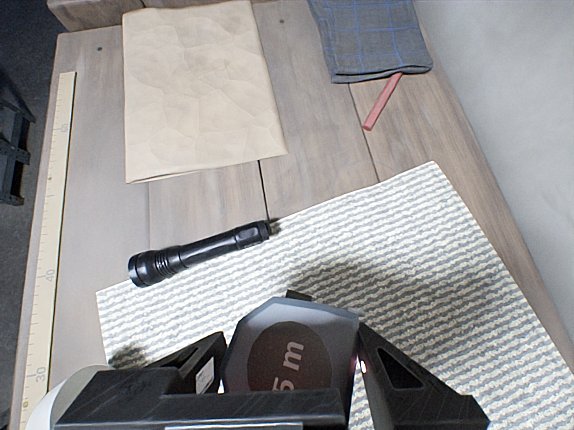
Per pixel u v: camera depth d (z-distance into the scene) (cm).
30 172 123.6
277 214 25.1
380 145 27.2
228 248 21.1
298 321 11.0
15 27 154.0
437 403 7.6
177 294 22.6
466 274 22.6
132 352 21.3
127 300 22.5
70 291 23.3
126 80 29.6
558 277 21.7
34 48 148.3
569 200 20.0
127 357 21.1
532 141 22.0
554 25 18.9
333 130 27.9
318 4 32.7
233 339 11.0
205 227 24.9
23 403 20.5
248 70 30.4
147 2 33.7
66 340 22.1
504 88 23.6
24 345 22.0
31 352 21.6
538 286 22.6
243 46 31.6
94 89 30.3
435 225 24.0
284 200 25.5
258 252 23.6
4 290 107.0
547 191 21.5
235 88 29.7
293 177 26.3
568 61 18.5
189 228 24.9
